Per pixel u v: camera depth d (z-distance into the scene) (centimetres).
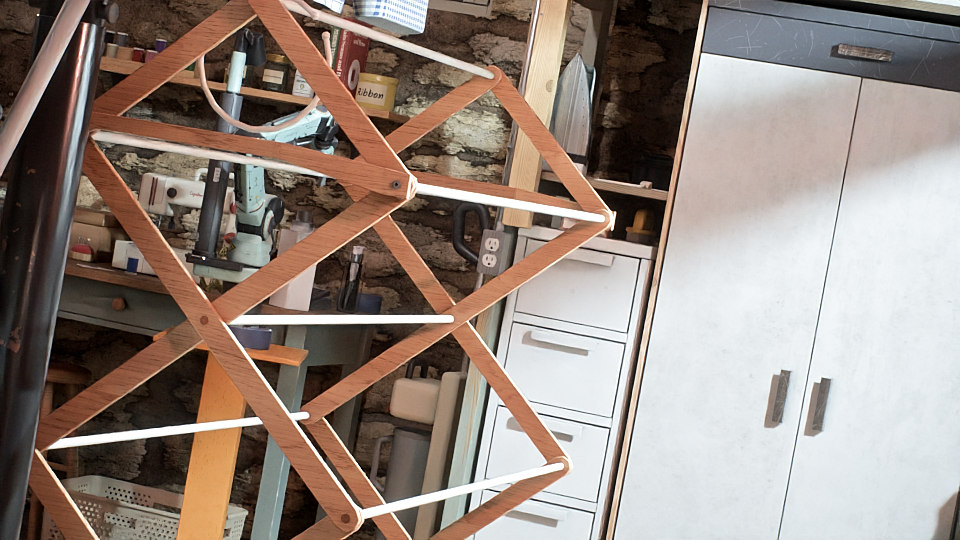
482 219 565.5
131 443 628.5
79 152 241.0
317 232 244.1
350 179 240.9
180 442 624.4
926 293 501.3
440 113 331.8
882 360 503.9
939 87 501.5
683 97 582.7
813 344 509.8
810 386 508.7
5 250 239.7
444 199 604.9
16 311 239.2
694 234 517.6
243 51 522.1
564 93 530.1
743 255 514.0
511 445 532.2
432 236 603.3
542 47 525.4
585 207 325.8
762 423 511.8
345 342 584.3
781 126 512.0
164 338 249.4
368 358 598.5
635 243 531.9
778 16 513.4
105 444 631.5
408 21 422.4
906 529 501.5
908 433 501.8
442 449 558.4
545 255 326.4
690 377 517.1
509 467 532.2
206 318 246.7
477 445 538.3
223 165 521.6
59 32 231.0
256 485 616.6
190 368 626.0
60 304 574.4
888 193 504.4
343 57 590.9
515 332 532.5
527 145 526.0
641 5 589.0
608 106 589.2
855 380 505.7
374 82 590.0
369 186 240.2
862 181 506.2
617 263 525.3
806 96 510.5
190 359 625.0
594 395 526.3
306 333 552.5
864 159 506.2
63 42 231.4
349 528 241.2
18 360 239.6
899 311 503.0
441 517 563.0
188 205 584.9
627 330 527.3
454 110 331.2
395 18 415.5
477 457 540.1
